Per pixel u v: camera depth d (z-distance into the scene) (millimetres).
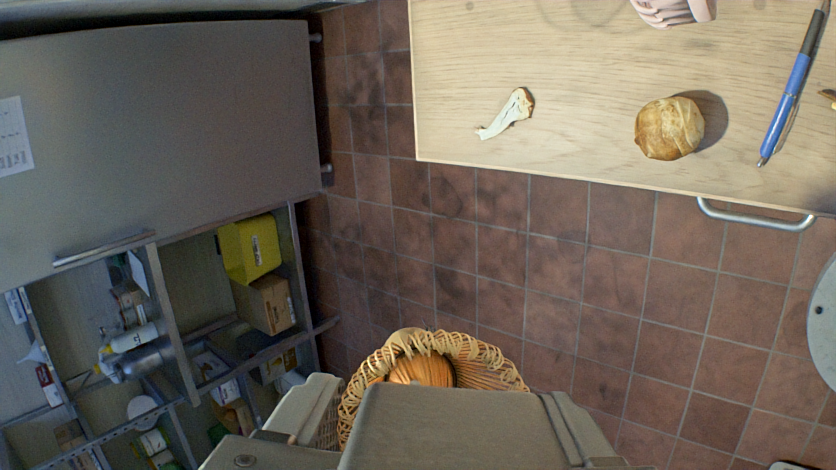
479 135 467
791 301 1039
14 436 1588
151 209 1388
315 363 2442
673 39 323
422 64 486
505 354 1750
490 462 57
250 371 2428
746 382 1167
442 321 1920
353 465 55
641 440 1451
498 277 1673
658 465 1426
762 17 274
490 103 448
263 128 1672
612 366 1463
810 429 1053
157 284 1581
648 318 1338
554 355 1604
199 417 2398
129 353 1798
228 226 2151
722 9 291
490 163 468
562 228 1455
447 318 1896
